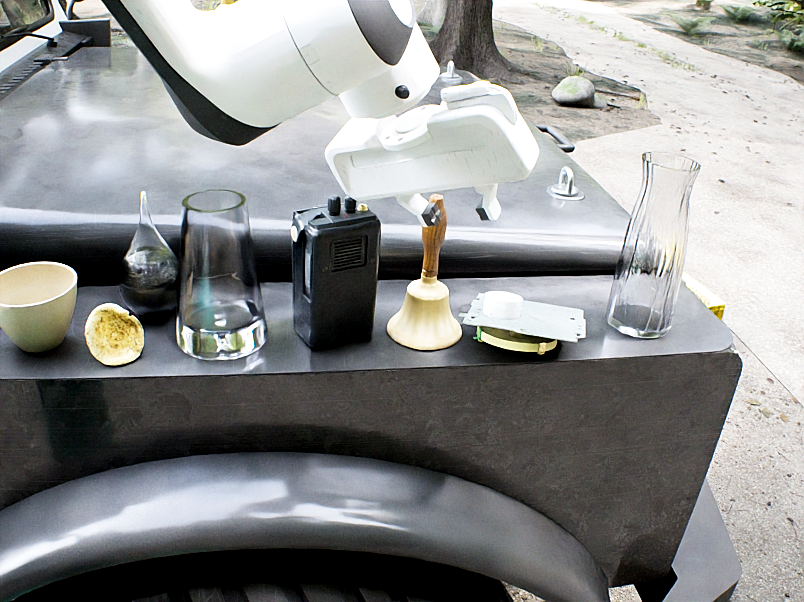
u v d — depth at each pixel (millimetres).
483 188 683
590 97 6371
